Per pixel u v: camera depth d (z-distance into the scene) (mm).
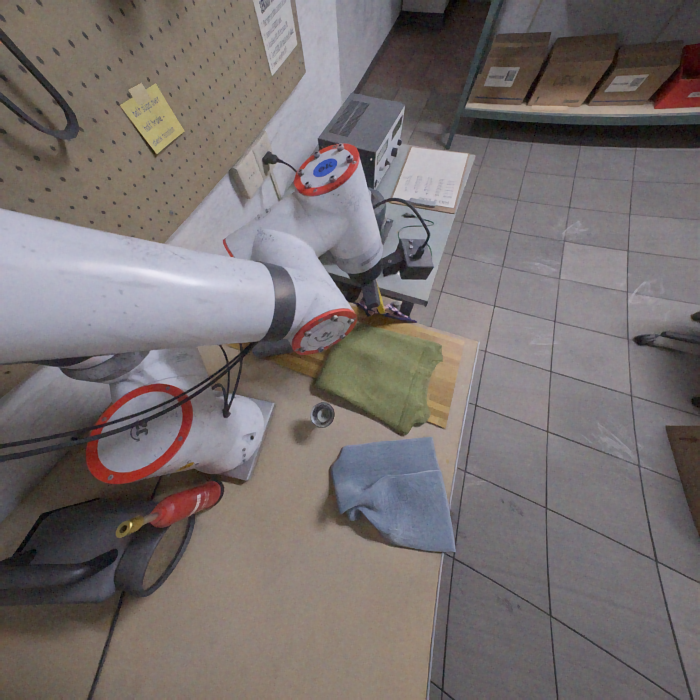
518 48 1927
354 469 483
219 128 586
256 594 430
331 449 509
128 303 139
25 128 361
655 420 1288
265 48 648
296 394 558
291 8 699
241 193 725
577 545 1106
